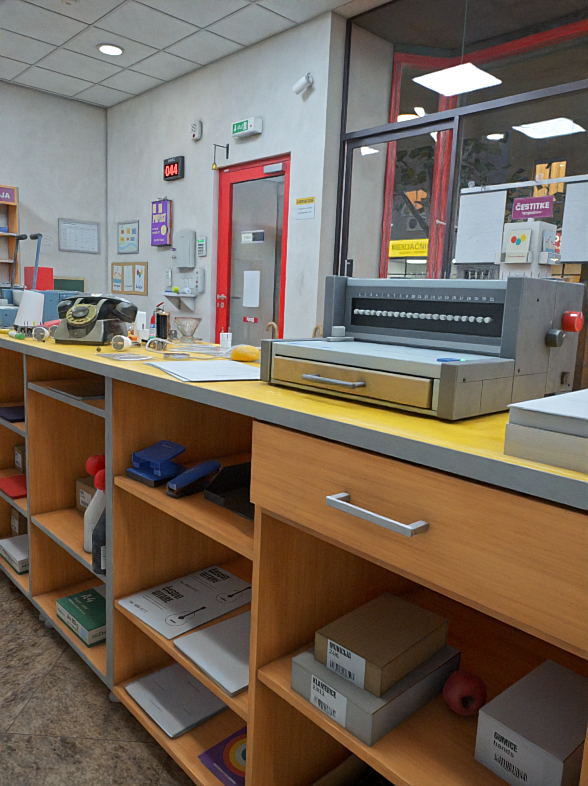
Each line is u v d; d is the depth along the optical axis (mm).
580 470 608
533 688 888
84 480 1880
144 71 5348
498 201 3420
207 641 1259
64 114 6204
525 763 787
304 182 4363
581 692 883
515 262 2834
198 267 5435
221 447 1597
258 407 936
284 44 4411
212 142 5143
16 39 4776
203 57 4970
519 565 636
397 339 1120
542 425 637
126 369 1248
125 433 1394
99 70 5373
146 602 1422
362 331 1181
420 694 944
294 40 4332
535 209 2878
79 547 1623
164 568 1525
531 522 623
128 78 5543
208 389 1033
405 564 749
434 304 1070
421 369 854
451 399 816
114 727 1454
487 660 1088
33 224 6149
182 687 1459
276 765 1106
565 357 1044
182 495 1266
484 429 799
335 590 1152
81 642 1644
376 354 929
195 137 5247
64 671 1657
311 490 865
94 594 1802
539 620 624
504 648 1129
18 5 4193
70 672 1654
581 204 3089
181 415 1494
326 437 831
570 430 616
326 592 1134
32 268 3566
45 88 5928
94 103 6323
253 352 1468
